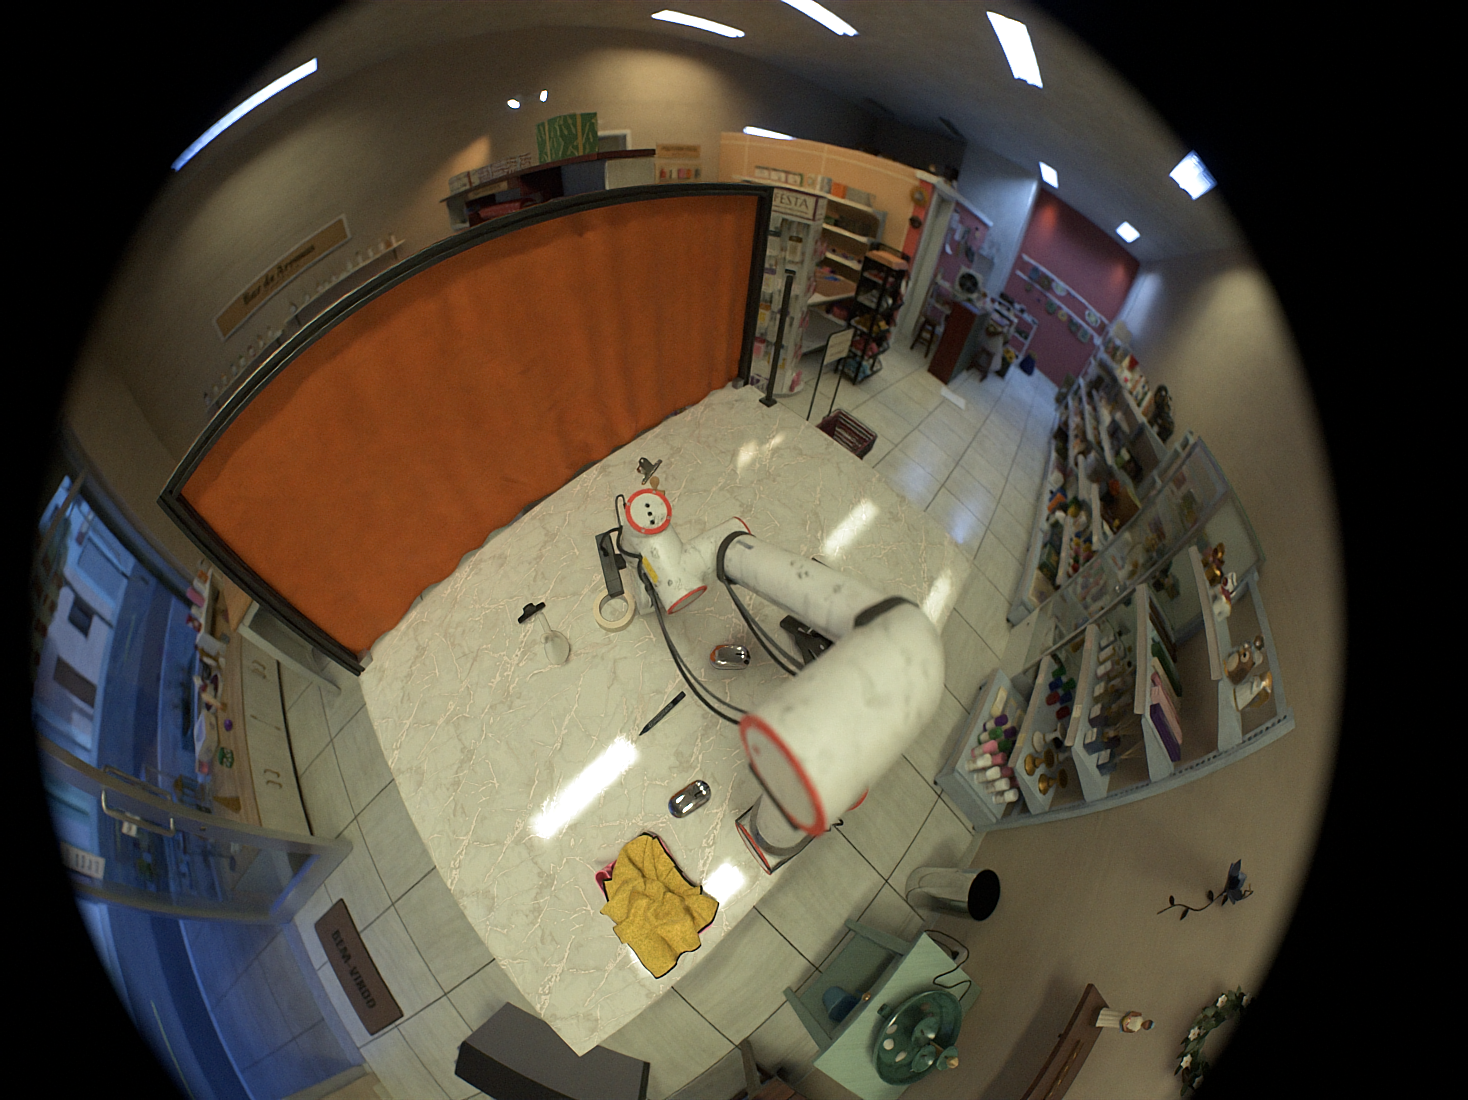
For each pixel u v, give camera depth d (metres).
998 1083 0.331
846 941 1.301
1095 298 2.488
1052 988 0.447
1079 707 0.881
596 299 0.831
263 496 0.442
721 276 1.046
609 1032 0.572
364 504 0.706
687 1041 1.104
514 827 0.773
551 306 0.761
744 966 1.271
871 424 2.801
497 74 0.943
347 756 1.540
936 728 1.728
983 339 3.448
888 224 2.470
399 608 0.968
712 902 0.695
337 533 0.673
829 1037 0.760
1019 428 3.233
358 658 0.890
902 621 0.313
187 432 0.971
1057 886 0.733
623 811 0.806
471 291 0.581
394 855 1.359
